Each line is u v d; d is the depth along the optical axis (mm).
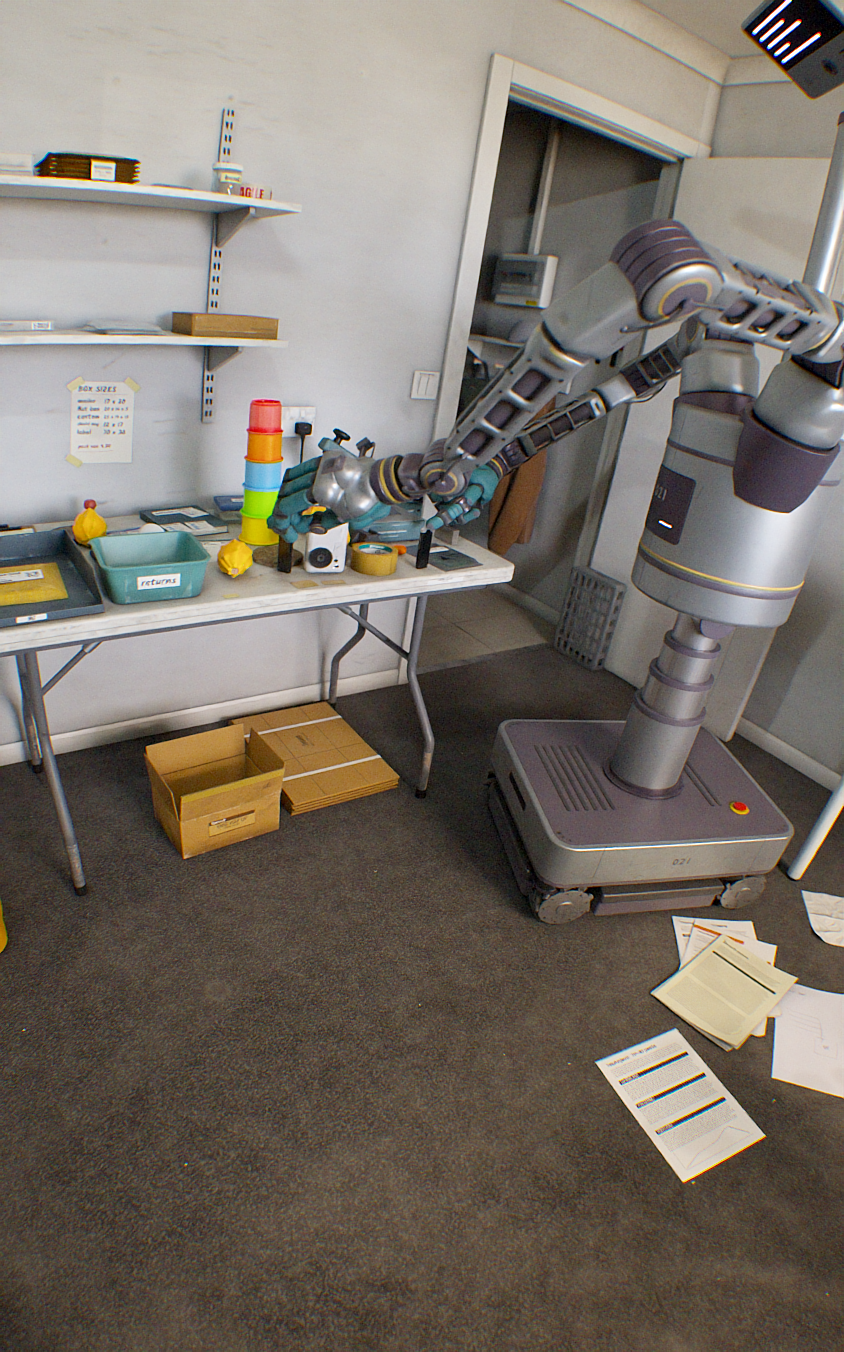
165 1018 1292
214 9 1221
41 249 1336
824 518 1316
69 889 1544
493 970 1513
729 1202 1059
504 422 996
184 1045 1246
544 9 1572
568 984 1497
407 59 1494
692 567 1357
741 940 1649
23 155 1073
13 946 1373
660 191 2235
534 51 1634
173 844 1732
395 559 1562
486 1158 1119
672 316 801
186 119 1337
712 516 1298
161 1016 1294
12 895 1495
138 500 1766
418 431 2123
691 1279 932
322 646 2343
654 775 1681
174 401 1685
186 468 1794
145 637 1973
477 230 1847
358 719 2363
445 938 1582
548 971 1526
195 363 1663
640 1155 1141
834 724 2273
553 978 1509
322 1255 934
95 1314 791
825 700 2286
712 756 1902
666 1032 1398
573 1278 933
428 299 1907
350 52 1420
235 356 1553
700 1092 1268
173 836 1712
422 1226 997
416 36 1468
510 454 1859
